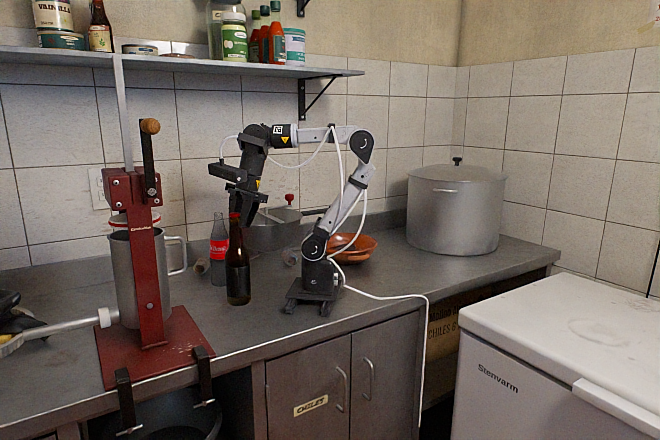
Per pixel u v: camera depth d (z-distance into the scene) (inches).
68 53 33.44
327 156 60.48
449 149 74.08
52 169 42.74
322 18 55.56
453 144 73.50
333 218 40.51
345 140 38.54
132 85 45.04
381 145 65.49
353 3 57.60
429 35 66.16
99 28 36.39
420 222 58.11
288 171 57.56
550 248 59.98
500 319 41.75
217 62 39.84
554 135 58.37
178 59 37.93
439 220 55.98
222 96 50.50
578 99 55.09
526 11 59.52
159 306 33.40
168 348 33.61
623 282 53.42
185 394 46.87
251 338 35.75
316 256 40.72
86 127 43.57
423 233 57.97
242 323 38.27
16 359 32.54
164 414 46.72
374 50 61.12
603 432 33.13
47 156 42.27
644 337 38.56
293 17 53.35
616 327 40.33
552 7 56.44
